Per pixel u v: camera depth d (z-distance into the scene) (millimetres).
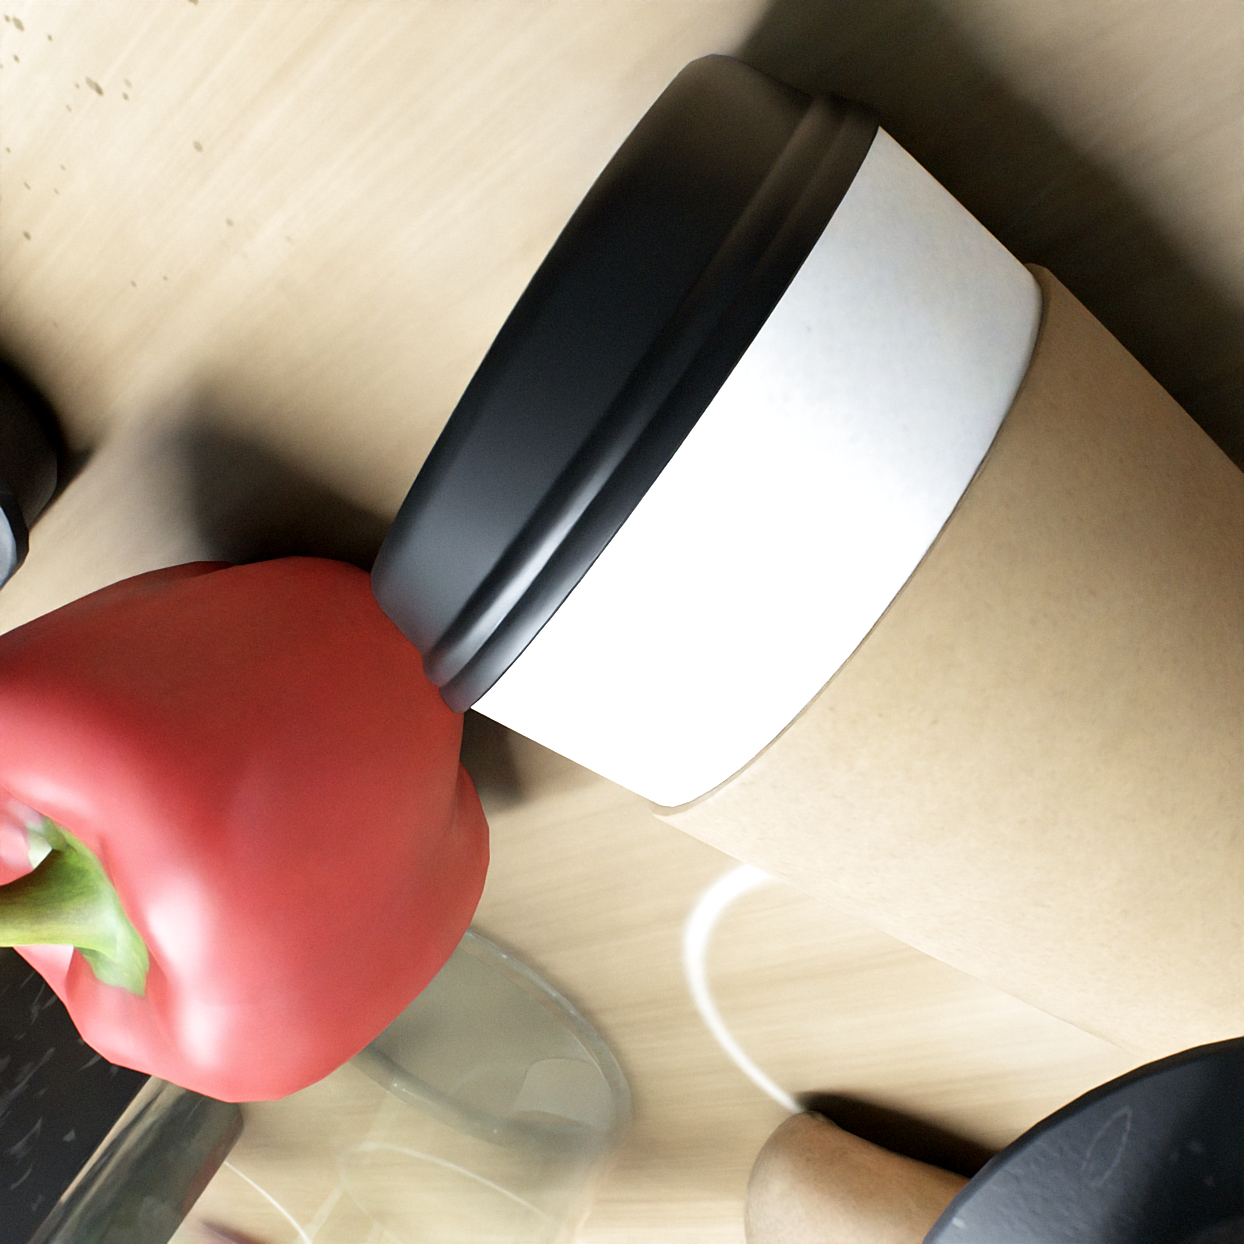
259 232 194
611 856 249
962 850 121
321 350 203
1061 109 137
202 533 242
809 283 109
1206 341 145
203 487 234
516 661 119
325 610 202
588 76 158
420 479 116
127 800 178
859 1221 242
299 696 191
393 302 191
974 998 231
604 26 153
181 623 193
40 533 265
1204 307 143
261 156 185
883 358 110
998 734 115
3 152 205
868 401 110
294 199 187
